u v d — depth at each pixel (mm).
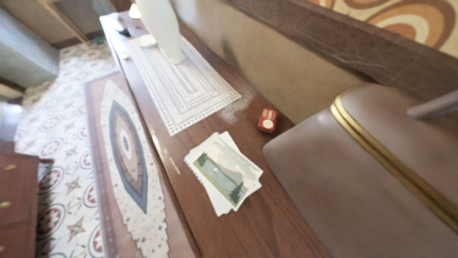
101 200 954
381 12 132
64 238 844
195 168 260
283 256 196
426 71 123
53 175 1050
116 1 941
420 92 133
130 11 684
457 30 104
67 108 1411
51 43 1939
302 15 186
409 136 78
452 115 123
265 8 228
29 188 862
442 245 77
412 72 130
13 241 683
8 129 1277
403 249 96
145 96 367
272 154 228
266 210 227
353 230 130
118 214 910
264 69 329
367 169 100
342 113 101
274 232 211
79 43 2111
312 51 210
